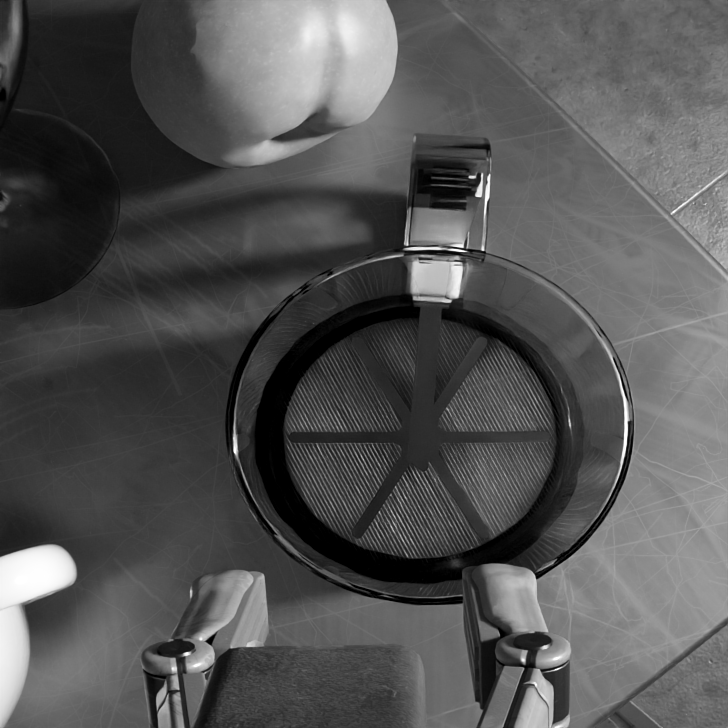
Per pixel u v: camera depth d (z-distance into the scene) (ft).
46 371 1.370
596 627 1.335
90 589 1.344
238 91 1.165
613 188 1.386
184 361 1.369
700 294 1.373
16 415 1.365
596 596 1.339
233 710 0.410
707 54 3.974
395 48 1.246
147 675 0.665
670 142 3.942
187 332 1.373
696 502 1.348
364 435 1.325
